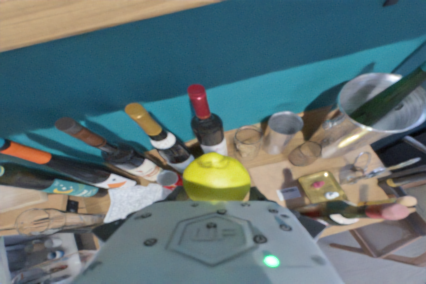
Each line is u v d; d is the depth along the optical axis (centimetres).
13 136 29.7
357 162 51.7
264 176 51.0
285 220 8.0
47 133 31.1
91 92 25.5
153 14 8.4
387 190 48.2
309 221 11.2
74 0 7.2
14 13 7.1
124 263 5.0
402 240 90.7
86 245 136.5
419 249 129.6
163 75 25.8
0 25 7.4
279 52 27.2
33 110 25.9
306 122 53.4
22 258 123.1
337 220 27.5
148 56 22.6
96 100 27.0
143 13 8.2
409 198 35.5
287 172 51.1
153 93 28.6
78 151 38.7
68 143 35.2
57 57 20.0
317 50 28.8
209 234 6.5
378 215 20.2
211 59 25.4
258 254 5.5
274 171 51.2
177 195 13.3
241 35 23.1
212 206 9.1
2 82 21.1
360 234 89.1
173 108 33.3
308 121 53.0
